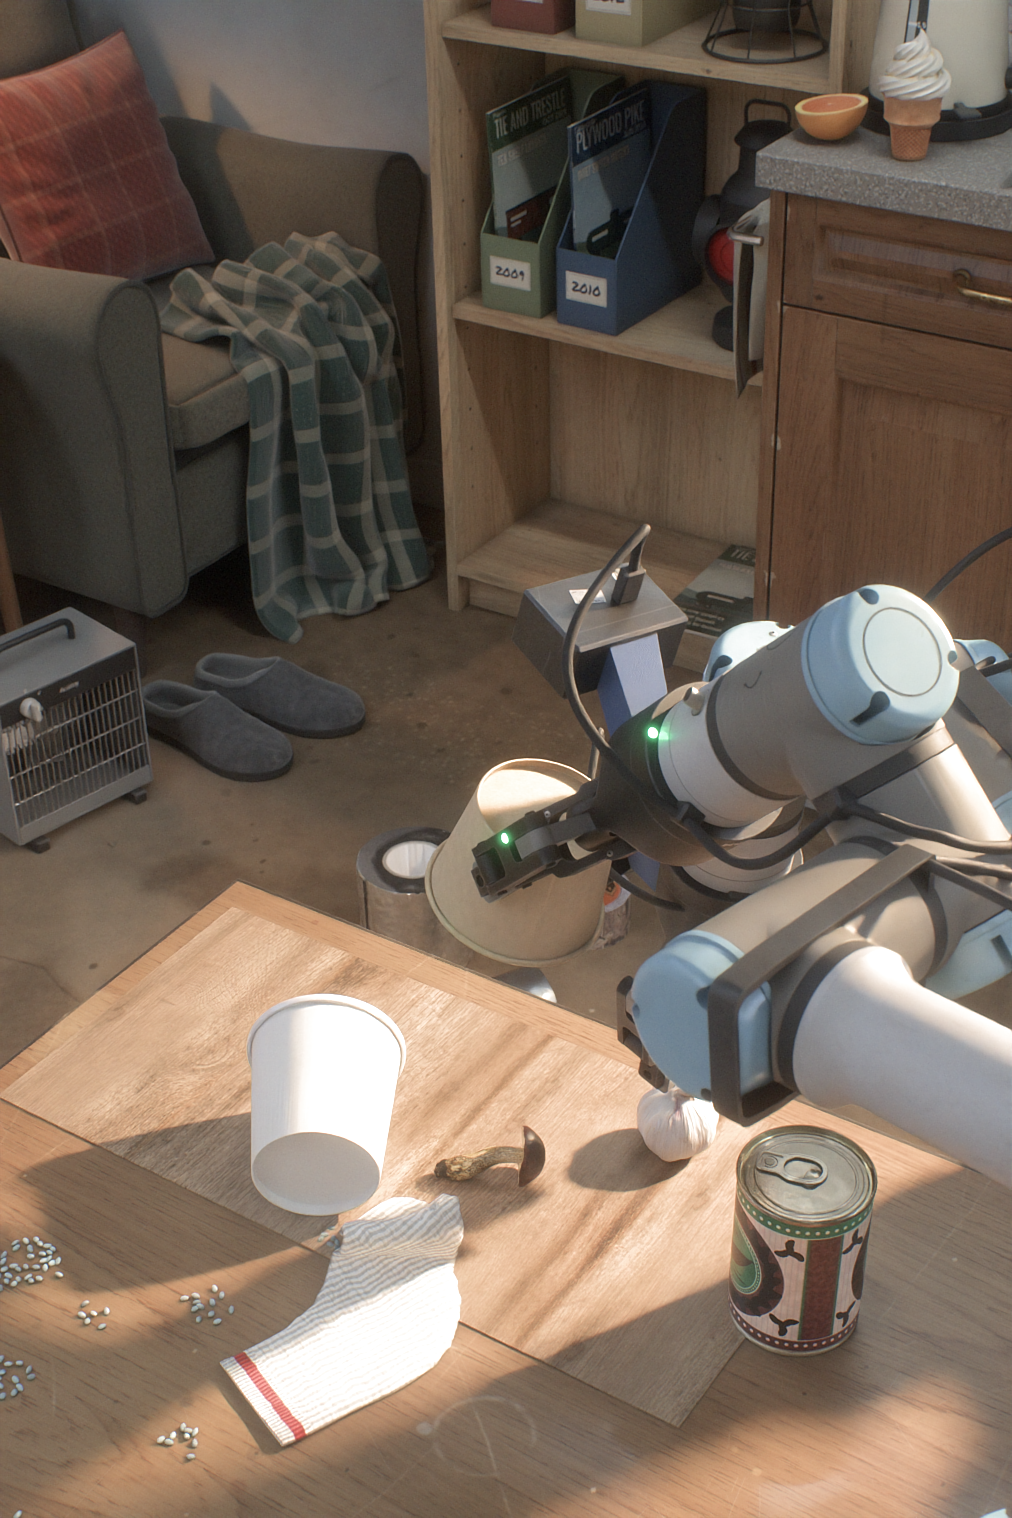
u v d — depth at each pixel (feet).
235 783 10.047
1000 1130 2.440
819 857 2.855
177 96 12.059
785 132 9.462
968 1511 3.679
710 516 11.285
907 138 7.822
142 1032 4.778
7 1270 4.201
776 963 2.627
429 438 12.192
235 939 5.048
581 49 9.447
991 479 8.256
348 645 11.083
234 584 11.662
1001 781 3.369
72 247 10.766
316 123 11.609
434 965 4.954
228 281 10.943
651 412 11.188
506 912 3.642
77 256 10.788
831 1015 2.601
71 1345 4.038
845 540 8.765
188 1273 4.181
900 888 2.797
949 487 8.372
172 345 10.642
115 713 9.670
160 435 10.151
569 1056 4.673
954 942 2.856
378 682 10.769
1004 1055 2.481
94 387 9.780
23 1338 4.056
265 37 11.533
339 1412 3.875
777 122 9.532
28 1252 4.239
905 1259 4.162
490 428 11.101
